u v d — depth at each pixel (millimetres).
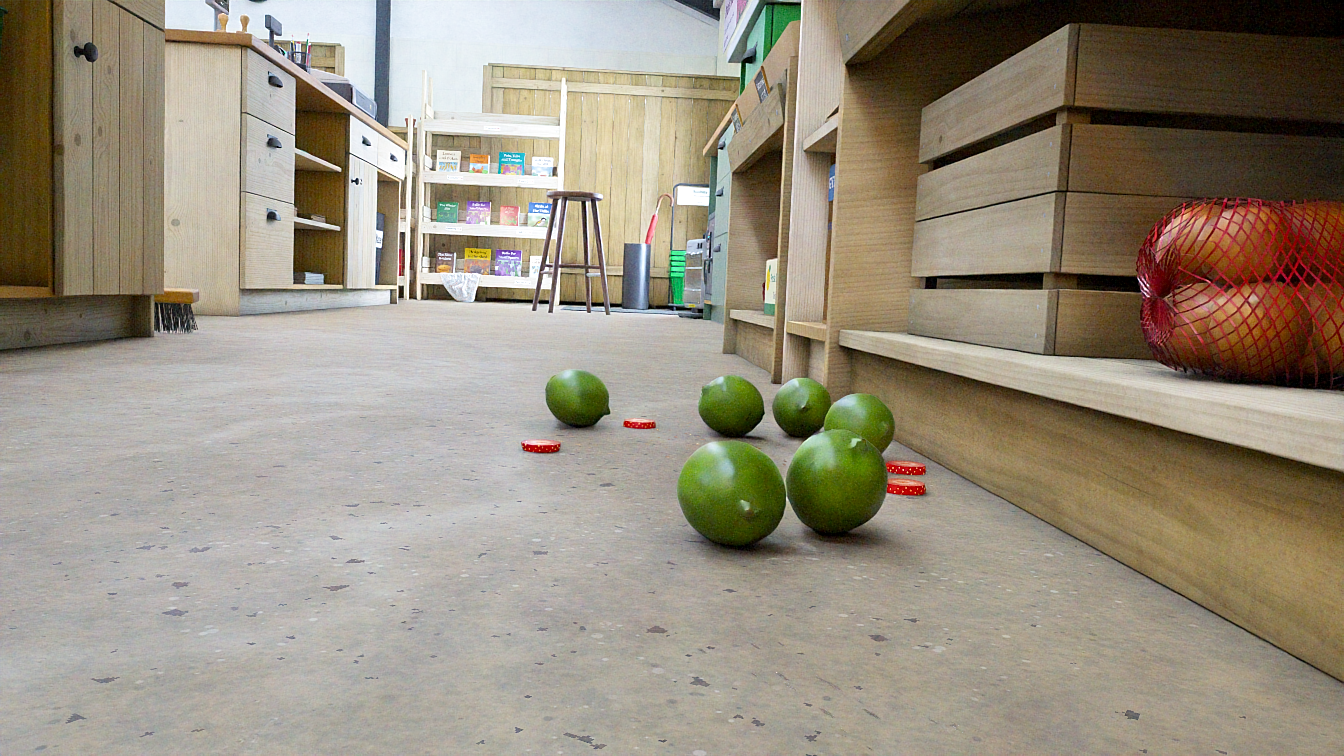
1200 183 832
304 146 4582
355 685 373
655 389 1528
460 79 9970
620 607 477
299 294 4144
